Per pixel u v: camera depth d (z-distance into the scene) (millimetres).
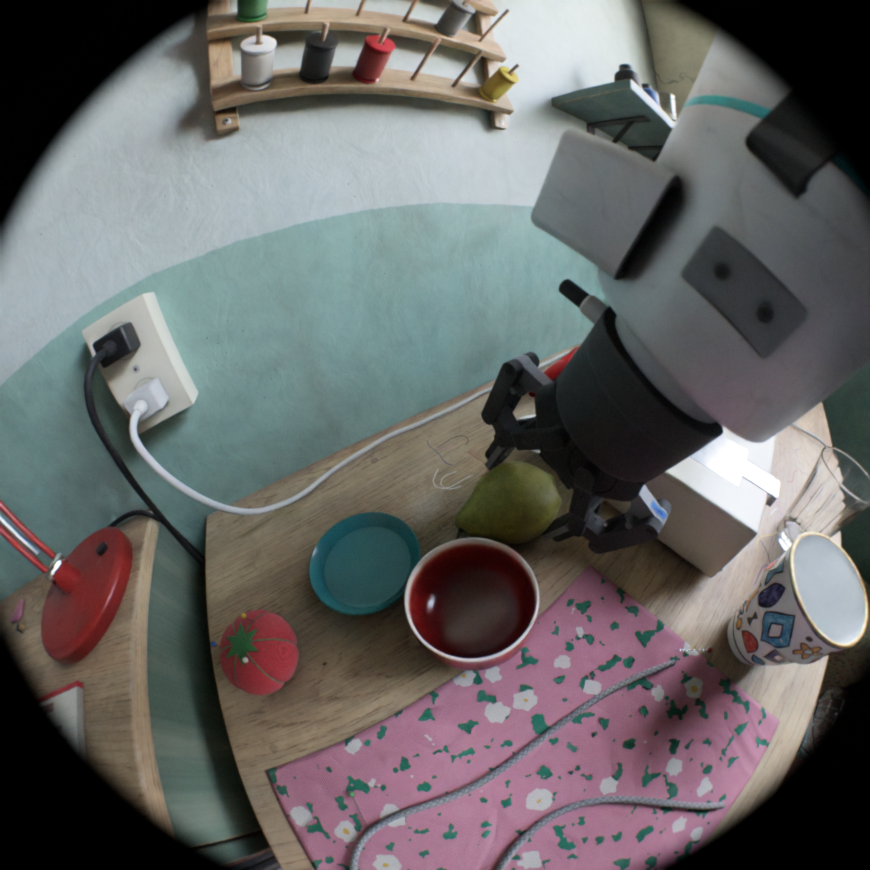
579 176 57
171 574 222
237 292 216
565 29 169
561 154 56
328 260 252
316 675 154
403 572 209
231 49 70
